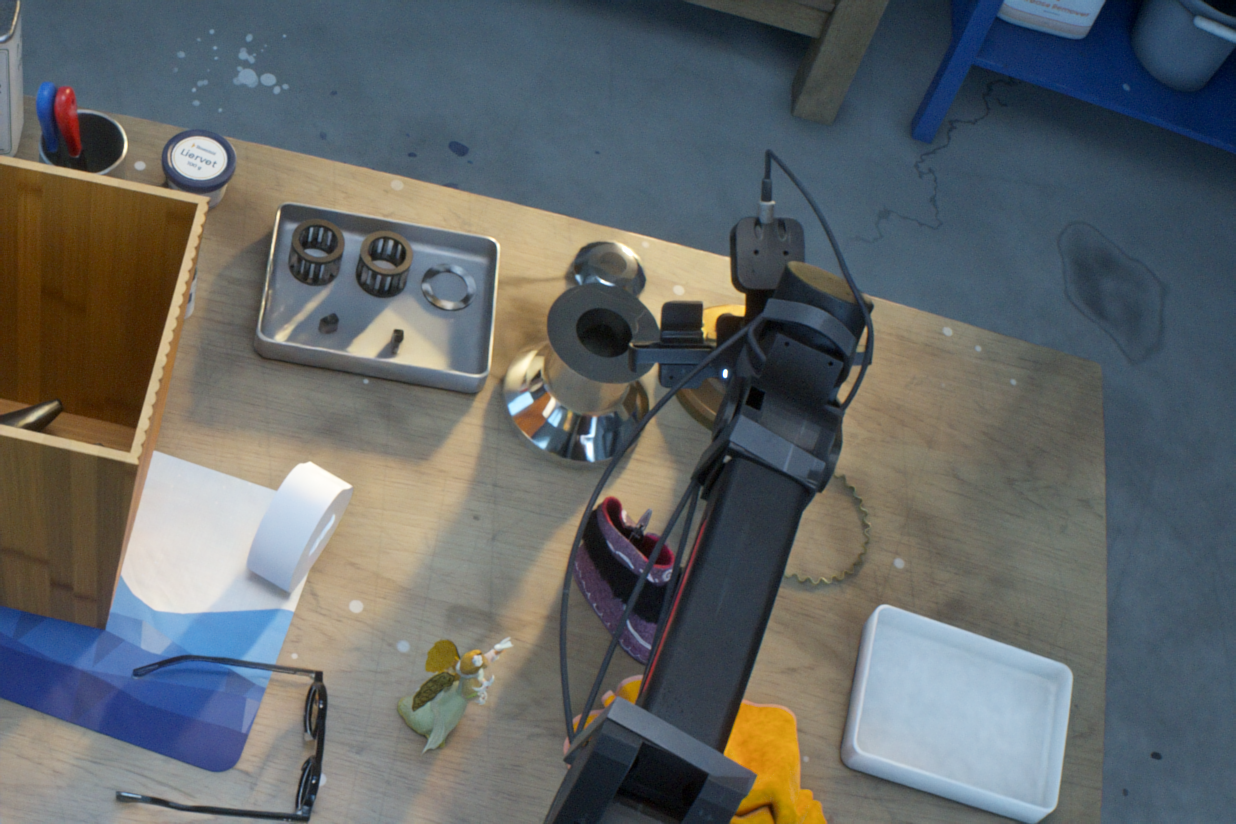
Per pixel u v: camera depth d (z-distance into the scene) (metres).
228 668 1.490
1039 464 1.587
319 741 1.419
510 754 1.456
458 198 1.721
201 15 2.891
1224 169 2.805
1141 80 2.612
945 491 1.573
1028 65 2.613
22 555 1.412
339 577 1.531
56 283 1.446
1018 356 1.645
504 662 1.495
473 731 1.466
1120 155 2.808
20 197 1.374
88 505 1.304
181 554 1.539
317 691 1.437
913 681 1.479
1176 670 2.343
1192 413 2.556
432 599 1.522
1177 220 2.744
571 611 1.517
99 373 1.528
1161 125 2.580
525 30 2.889
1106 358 2.603
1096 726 1.458
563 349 1.510
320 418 1.604
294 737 1.464
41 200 1.371
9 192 1.373
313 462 1.583
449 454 1.588
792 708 1.472
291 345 1.605
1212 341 2.624
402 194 1.722
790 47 2.892
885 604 1.518
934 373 1.634
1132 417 2.551
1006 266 2.684
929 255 2.690
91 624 1.502
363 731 1.466
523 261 1.687
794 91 2.819
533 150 2.768
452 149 2.764
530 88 2.829
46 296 1.463
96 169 1.690
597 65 2.857
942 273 2.674
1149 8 2.562
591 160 2.762
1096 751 1.446
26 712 1.473
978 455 1.591
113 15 2.889
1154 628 2.377
